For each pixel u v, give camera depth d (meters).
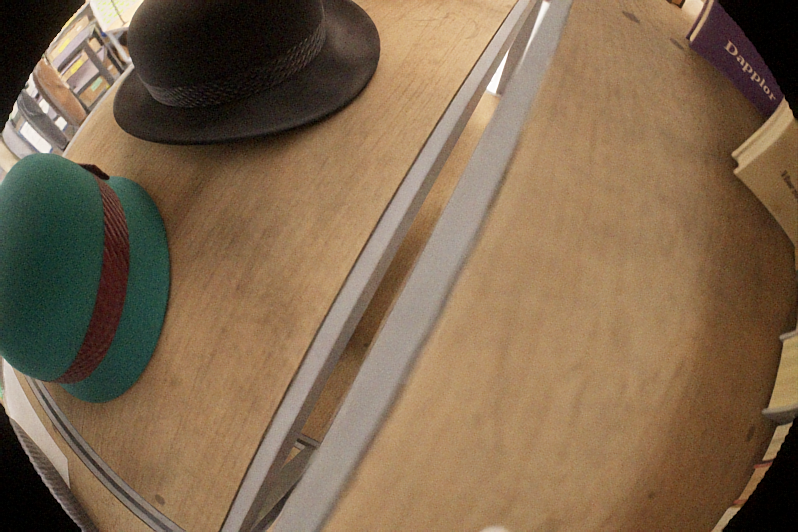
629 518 0.082
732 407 0.090
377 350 0.100
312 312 0.220
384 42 0.281
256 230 0.233
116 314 0.179
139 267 0.201
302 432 0.601
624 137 0.120
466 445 0.092
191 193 0.241
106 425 0.192
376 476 0.090
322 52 0.260
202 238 0.232
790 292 0.103
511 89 0.124
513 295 0.103
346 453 0.092
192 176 0.245
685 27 0.161
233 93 0.230
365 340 0.647
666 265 0.106
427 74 0.270
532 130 0.119
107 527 0.156
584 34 0.138
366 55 0.271
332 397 0.619
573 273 0.105
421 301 0.103
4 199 0.096
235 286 0.223
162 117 0.244
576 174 0.114
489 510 0.086
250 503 0.185
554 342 0.100
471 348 0.099
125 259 0.189
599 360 0.098
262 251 0.230
